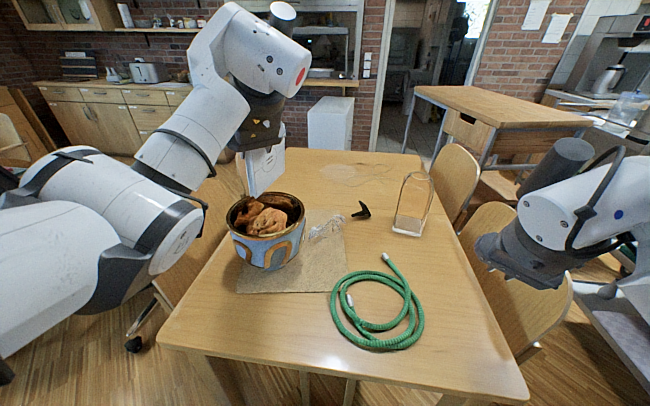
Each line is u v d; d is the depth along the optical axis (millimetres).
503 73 2469
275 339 554
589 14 2142
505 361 520
